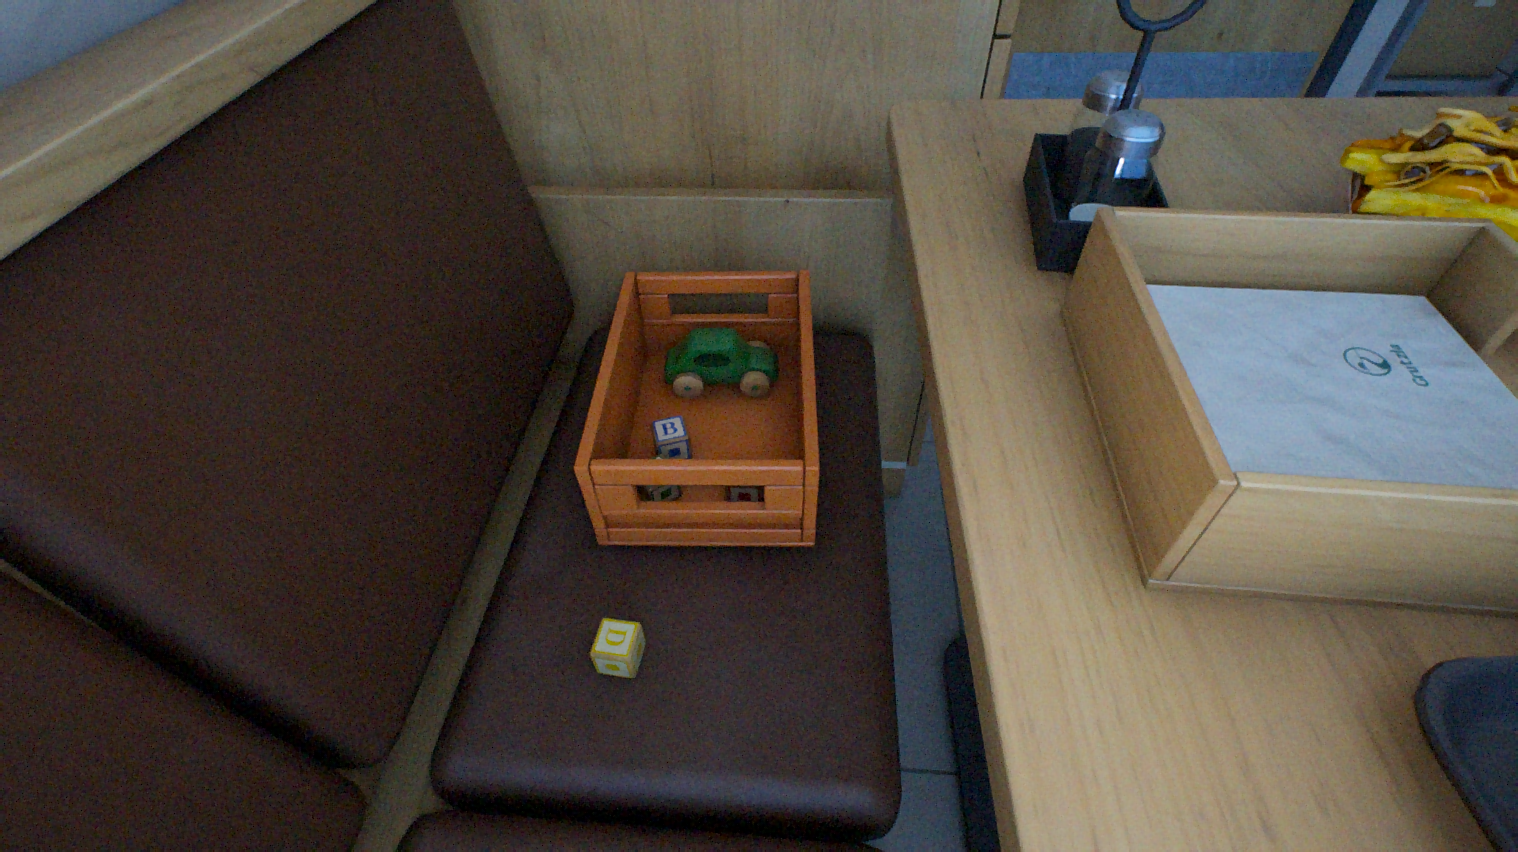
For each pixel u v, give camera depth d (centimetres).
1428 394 32.7
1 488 29.1
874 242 79.7
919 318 44.5
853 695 55.7
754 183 84.4
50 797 30.0
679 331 80.7
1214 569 27.9
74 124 29.8
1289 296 37.9
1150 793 24.0
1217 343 35.6
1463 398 32.4
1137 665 27.1
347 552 47.6
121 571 33.6
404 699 52.6
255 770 39.9
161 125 33.3
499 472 67.6
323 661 45.1
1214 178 52.9
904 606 110.8
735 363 75.1
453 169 62.3
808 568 63.8
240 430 39.9
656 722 54.7
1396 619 28.1
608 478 57.9
